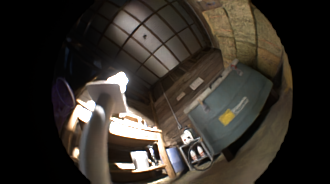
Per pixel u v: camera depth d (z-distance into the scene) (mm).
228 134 409
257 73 374
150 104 2688
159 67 3040
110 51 1858
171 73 3294
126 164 567
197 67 2211
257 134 242
